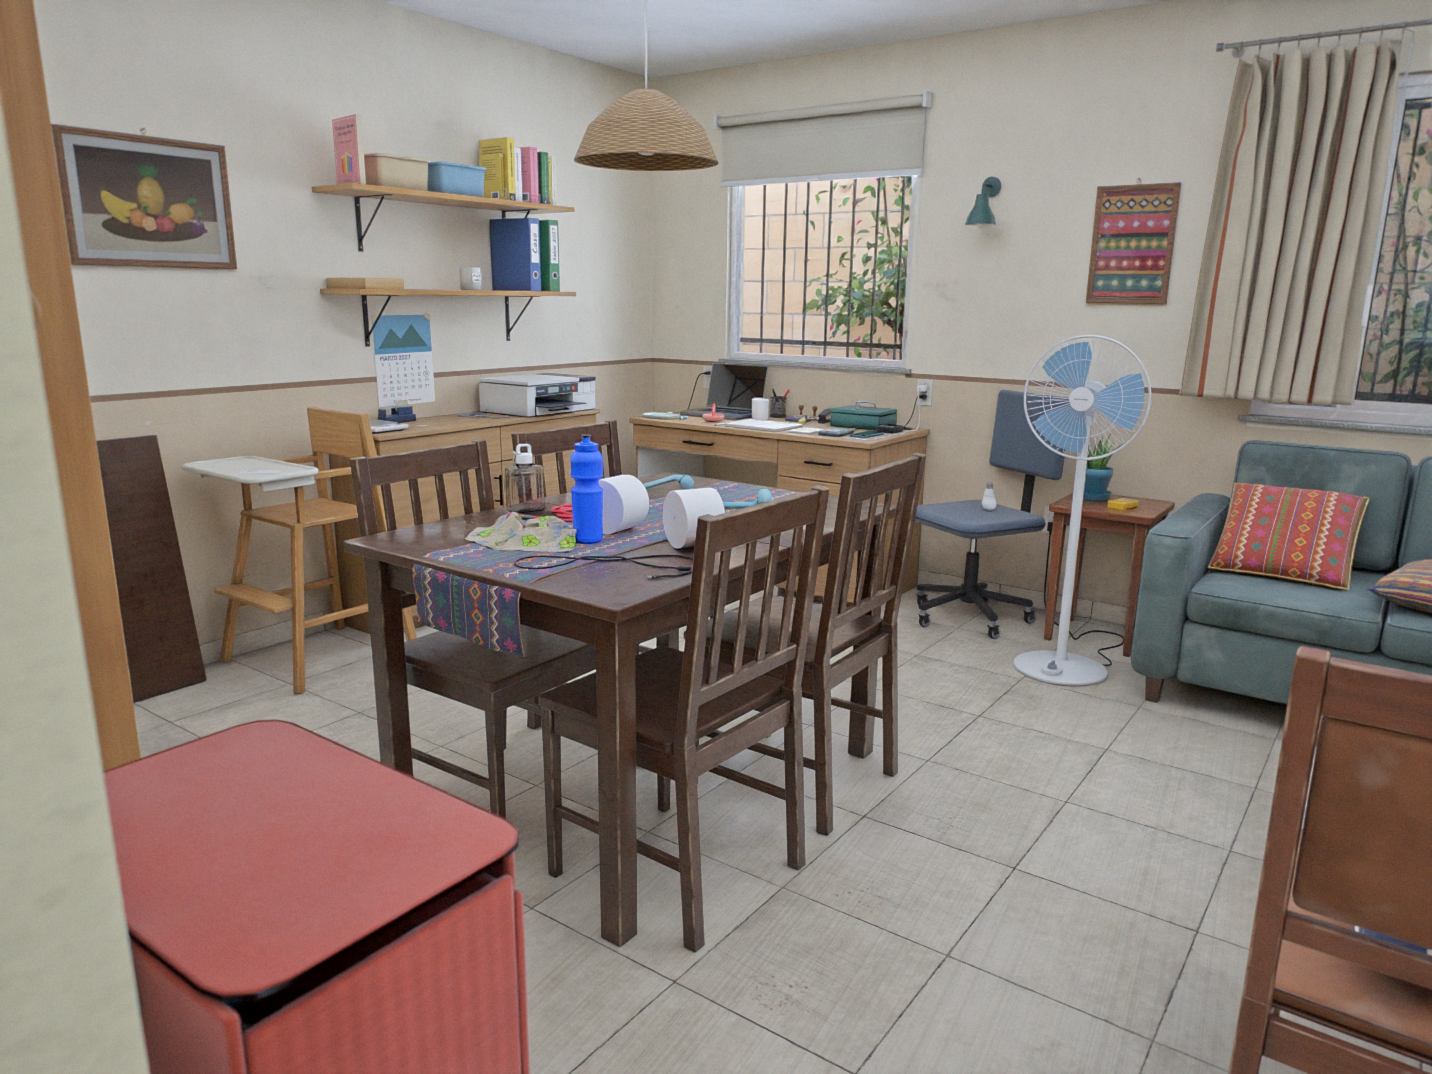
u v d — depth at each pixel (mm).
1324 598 3042
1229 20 3498
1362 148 3231
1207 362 3609
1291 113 3303
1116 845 2455
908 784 2750
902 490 2531
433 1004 573
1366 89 3184
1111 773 2828
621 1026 1829
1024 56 3922
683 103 4896
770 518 1966
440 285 4134
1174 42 3610
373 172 3614
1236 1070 1331
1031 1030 1831
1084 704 3307
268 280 3532
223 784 672
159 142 3155
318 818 630
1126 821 2569
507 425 4109
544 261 4301
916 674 3552
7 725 300
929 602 4036
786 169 4612
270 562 3706
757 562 2186
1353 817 1168
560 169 4576
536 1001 1891
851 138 4395
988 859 2390
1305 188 3329
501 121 4259
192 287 3323
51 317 861
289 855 588
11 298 284
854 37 4153
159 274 3233
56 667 308
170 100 3178
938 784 2752
